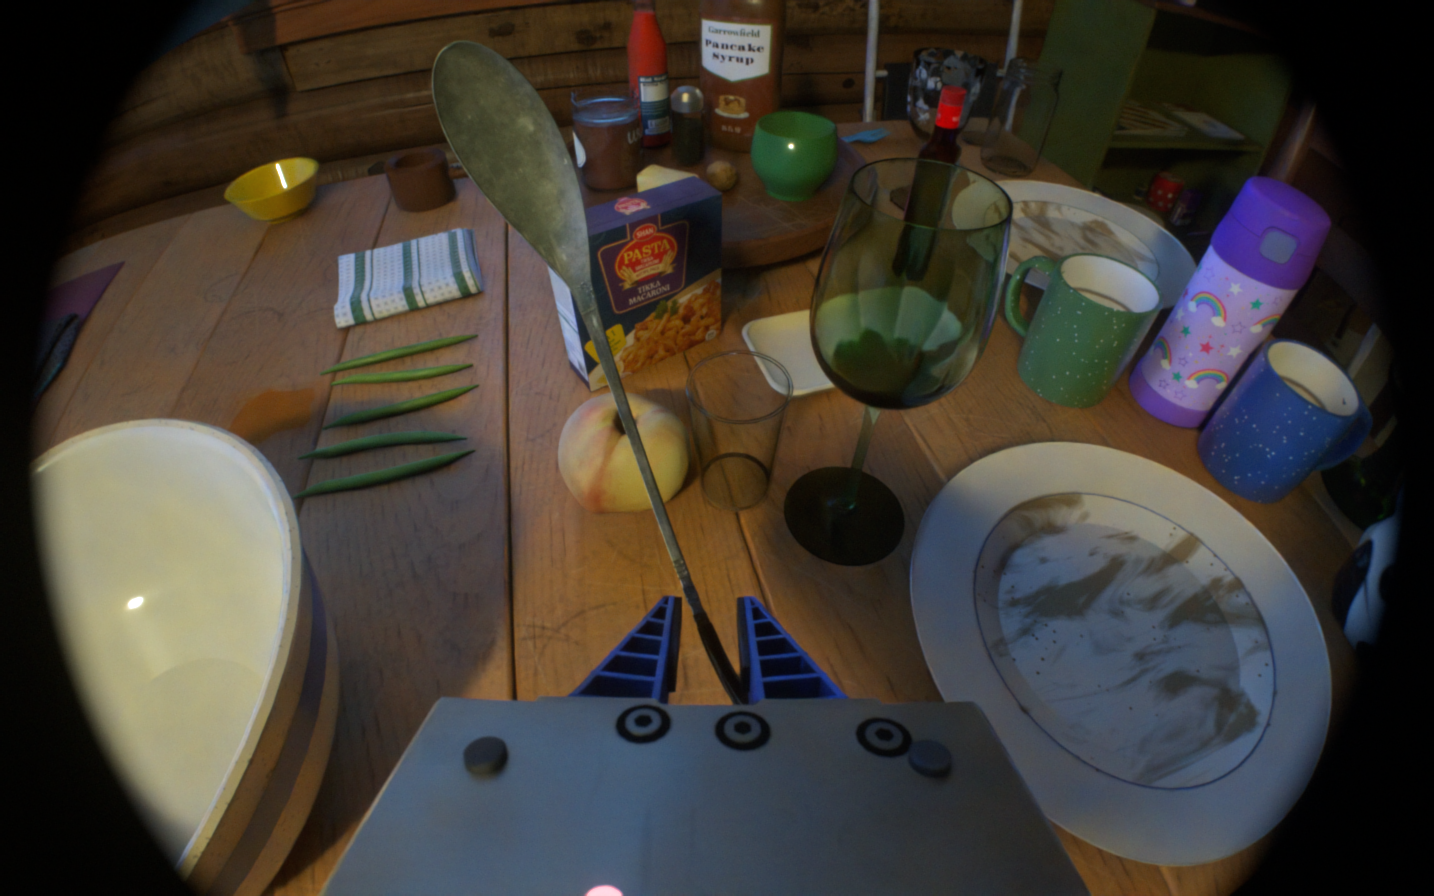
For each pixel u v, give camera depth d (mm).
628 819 71
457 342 514
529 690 319
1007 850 66
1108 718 298
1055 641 329
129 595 307
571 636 340
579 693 119
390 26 1004
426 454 432
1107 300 463
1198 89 1438
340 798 277
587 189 641
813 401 471
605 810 73
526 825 70
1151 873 251
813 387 461
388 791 73
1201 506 375
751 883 63
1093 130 1220
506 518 397
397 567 369
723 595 358
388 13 966
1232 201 1433
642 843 68
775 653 145
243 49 926
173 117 983
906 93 1263
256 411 462
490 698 315
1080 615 340
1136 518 380
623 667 135
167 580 316
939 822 71
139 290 597
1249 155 1346
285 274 603
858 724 89
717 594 358
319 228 670
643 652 144
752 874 64
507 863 64
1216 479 414
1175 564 361
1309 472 370
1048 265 454
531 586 361
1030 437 446
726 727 87
